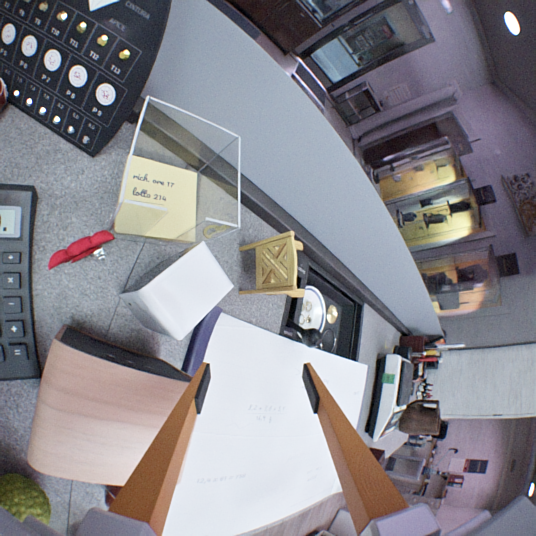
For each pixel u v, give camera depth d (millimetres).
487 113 2158
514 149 1736
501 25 1017
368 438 505
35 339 128
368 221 321
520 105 1662
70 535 74
